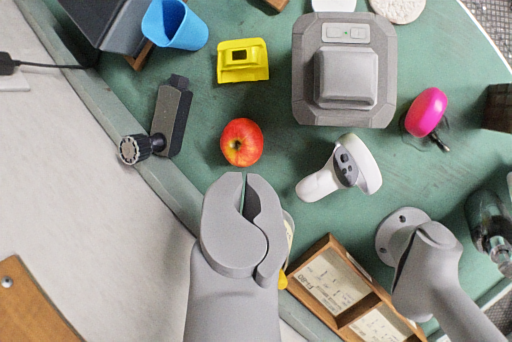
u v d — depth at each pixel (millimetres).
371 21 215
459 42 301
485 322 171
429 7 300
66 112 342
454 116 327
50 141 284
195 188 441
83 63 421
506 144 312
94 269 230
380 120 242
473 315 183
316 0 320
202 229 170
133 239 298
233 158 354
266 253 174
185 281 315
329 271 418
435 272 246
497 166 323
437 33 306
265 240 170
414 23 312
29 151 248
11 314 131
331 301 430
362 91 207
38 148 262
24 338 128
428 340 404
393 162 363
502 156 318
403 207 373
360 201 387
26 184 221
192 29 318
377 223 389
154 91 423
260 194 214
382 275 406
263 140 400
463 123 325
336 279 418
